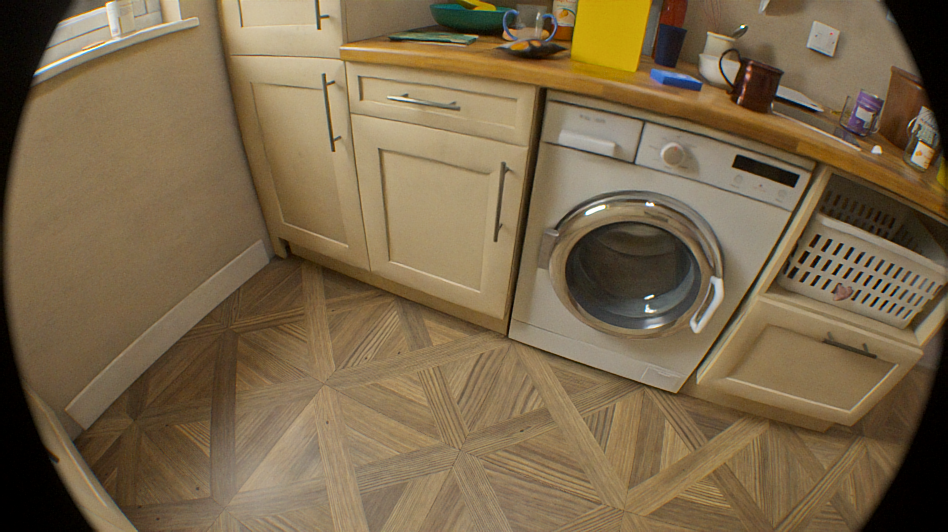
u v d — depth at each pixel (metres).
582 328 1.140
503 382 1.178
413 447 0.992
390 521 0.828
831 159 0.564
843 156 0.549
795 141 0.583
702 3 0.948
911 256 0.590
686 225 0.788
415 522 0.832
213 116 1.117
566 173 0.886
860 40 0.767
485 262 1.090
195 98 1.029
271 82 1.031
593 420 1.081
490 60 0.750
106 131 0.785
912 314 0.663
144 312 1.044
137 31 0.818
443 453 0.985
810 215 0.713
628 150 0.792
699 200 0.787
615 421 1.078
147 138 0.917
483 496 0.896
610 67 0.791
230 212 1.307
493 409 1.102
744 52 0.971
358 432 1.013
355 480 0.903
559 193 0.923
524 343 1.307
